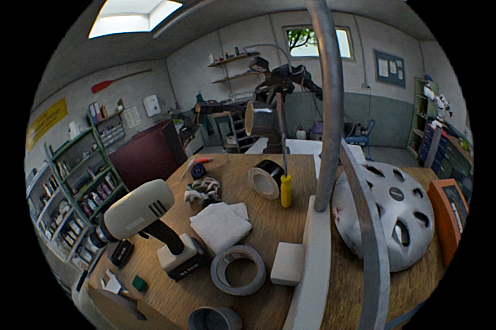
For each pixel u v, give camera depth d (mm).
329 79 102
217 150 3062
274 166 374
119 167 799
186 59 2204
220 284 190
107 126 1425
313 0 53
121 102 1480
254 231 333
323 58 94
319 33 79
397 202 205
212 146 3335
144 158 876
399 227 167
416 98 983
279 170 371
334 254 225
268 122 320
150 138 839
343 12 858
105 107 1235
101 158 1368
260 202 417
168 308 152
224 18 1344
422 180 243
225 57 2033
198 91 2595
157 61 2097
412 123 1285
